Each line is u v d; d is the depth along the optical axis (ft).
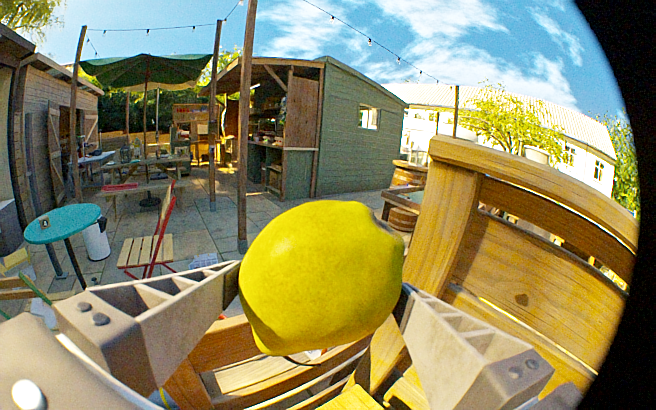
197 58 7.257
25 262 3.236
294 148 11.405
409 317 0.226
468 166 0.613
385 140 14.791
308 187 12.930
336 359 1.490
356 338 0.236
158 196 11.920
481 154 0.551
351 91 11.925
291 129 11.035
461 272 0.815
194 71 9.840
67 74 7.498
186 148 15.983
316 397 1.828
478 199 0.721
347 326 0.215
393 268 0.227
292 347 0.268
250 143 15.173
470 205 0.659
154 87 15.729
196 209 10.395
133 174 11.001
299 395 2.795
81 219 3.081
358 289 0.215
